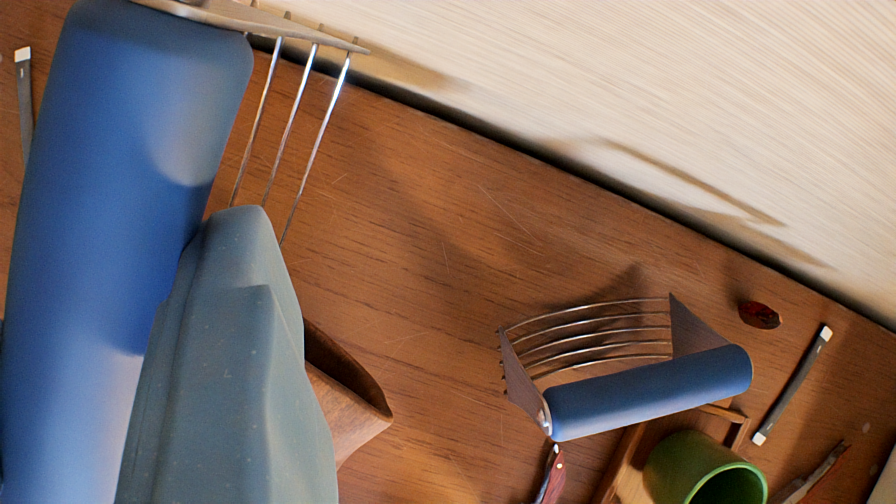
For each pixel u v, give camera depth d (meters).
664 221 0.438
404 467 0.434
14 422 0.079
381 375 0.421
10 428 0.080
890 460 0.497
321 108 0.389
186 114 0.072
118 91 0.066
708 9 0.120
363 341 0.416
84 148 0.067
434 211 0.411
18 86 0.344
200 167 0.078
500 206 0.417
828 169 0.186
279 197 0.393
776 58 0.127
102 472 0.087
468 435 0.438
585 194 0.425
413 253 0.412
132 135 0.068
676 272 0.445
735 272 0.454
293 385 0.072
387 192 0.404
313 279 0.404
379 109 0.395
